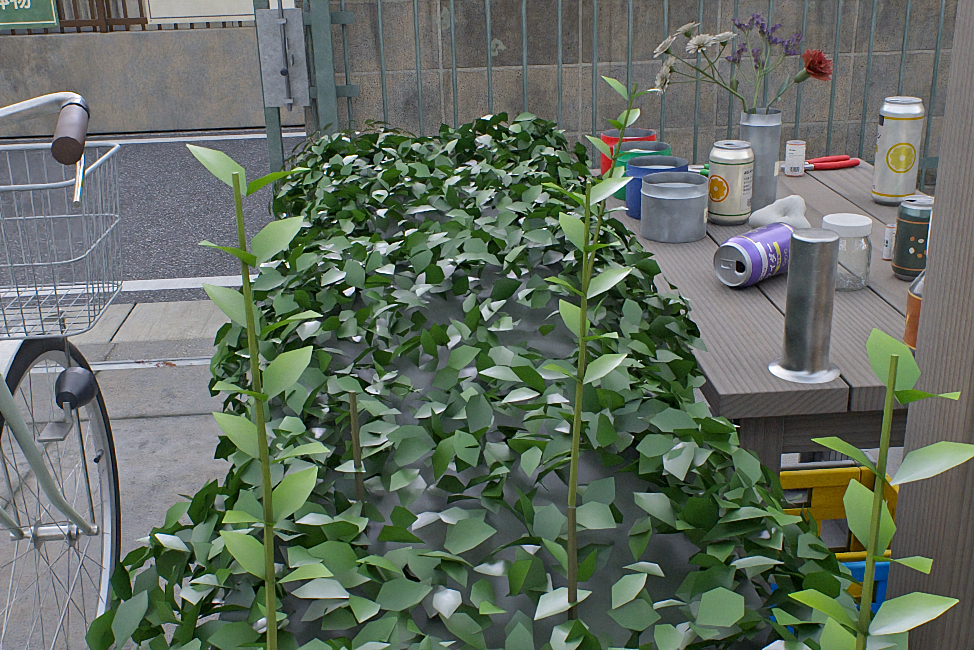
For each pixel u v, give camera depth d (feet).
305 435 2.085
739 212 5.421
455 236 3.056
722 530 1.540
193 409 9.797
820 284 3.578
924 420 2.761
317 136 10.134
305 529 1.664
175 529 1.965
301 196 4.335
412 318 2.650
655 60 10.364
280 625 1.509
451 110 10.394
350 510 1.751
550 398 1.977
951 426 2.619
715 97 10.529
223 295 0.877
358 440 1.745
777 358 3.851
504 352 2.293
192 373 10.573
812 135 10.723
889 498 6.006
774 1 10.235
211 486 1.757
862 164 6.634
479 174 3.754
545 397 1.988
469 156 4.339
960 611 2.747
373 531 1.851
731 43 10.348
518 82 10.342
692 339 2.672
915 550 2.852
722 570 1.433
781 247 4.566
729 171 5.346
